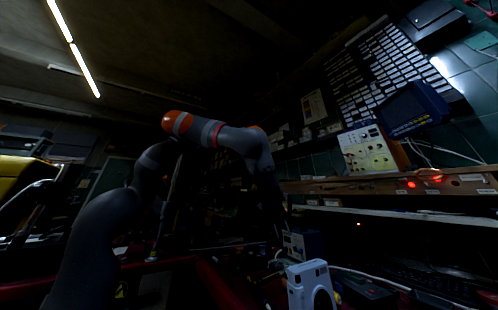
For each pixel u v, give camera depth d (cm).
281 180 122.5
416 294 48.4
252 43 215.9
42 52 217.1
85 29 200.6
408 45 99.9
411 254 83.5
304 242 73.4
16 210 107.2
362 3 158.0
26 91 320.9
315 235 78.1
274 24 167.0
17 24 195.8
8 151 222.5
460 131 81.4
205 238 93.5
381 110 77.0
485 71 80.0
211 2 148.6
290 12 178.6
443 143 85.1
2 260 54.9
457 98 75.3
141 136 514.4
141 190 62.0
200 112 401.0
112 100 354.3
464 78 85.4
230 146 51.9
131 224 57.8
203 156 465.9
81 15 184.8
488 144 73.2
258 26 169.2
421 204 85.5
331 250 89.3
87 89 317.7
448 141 83.8
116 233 53.5
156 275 221.7
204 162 489.8
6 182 93.2
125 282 157.0
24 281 54.2
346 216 114.9
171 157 66.8
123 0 169.7
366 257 72.4
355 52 138.5
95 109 369.3
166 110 393.7
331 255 80.5
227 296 48.3
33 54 210.8
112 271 49.7
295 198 158.8
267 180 48.3
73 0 170.4
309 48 193.7
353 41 128.6
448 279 54.1
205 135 59.8
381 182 69.9
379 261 68.3
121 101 357.7
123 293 153.5
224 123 60.4
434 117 53.9
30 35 209.3
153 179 62.1
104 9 178.4
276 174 194.0
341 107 127.5
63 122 429.3
